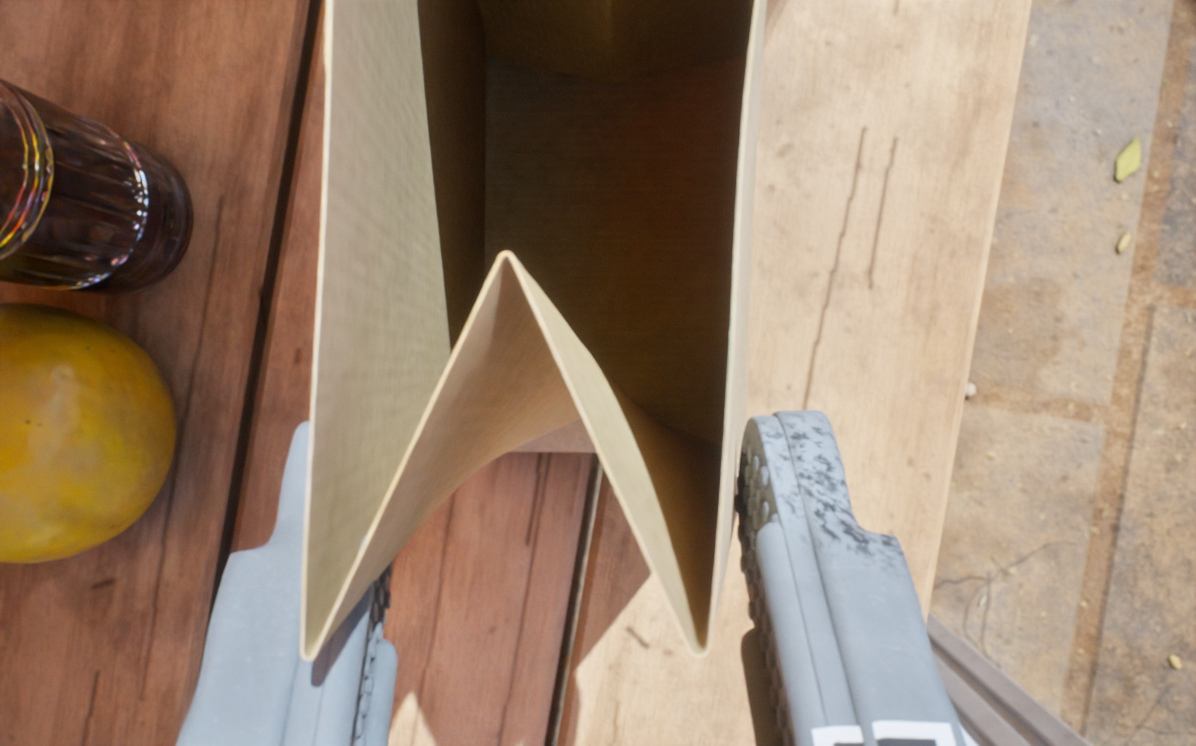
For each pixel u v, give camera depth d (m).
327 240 0.102
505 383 0.147
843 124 0.342
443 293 0.218
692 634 0.103
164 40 0.347
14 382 0.287
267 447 0.346
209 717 0.112
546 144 0.343
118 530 0.319
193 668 0.349
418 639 0.345
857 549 0.129
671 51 0.303
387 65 0.137
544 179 0.343
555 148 0.343
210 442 0.347
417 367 0.178
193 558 0.347
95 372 0.297
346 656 0.119
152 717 0.348
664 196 0.342
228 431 0.347
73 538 0.301
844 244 0.342
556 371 0.194
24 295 0.348
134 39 0.347
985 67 0.341
